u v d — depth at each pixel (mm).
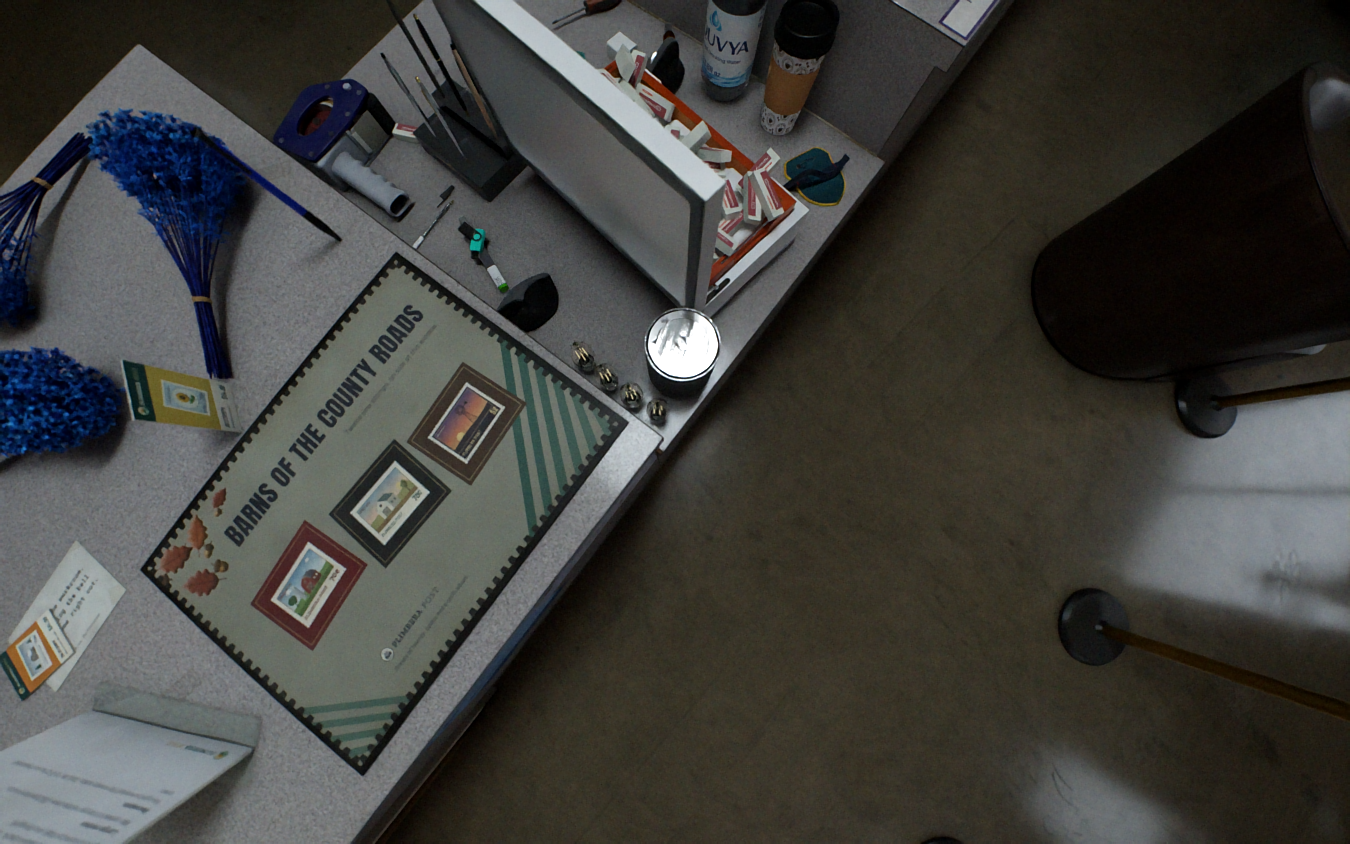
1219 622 1406
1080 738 1359
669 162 283
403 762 340
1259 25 1747
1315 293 841
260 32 1697
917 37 450
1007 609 1413
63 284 392
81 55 1692
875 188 1606
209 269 393
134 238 398
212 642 351
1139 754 1351
